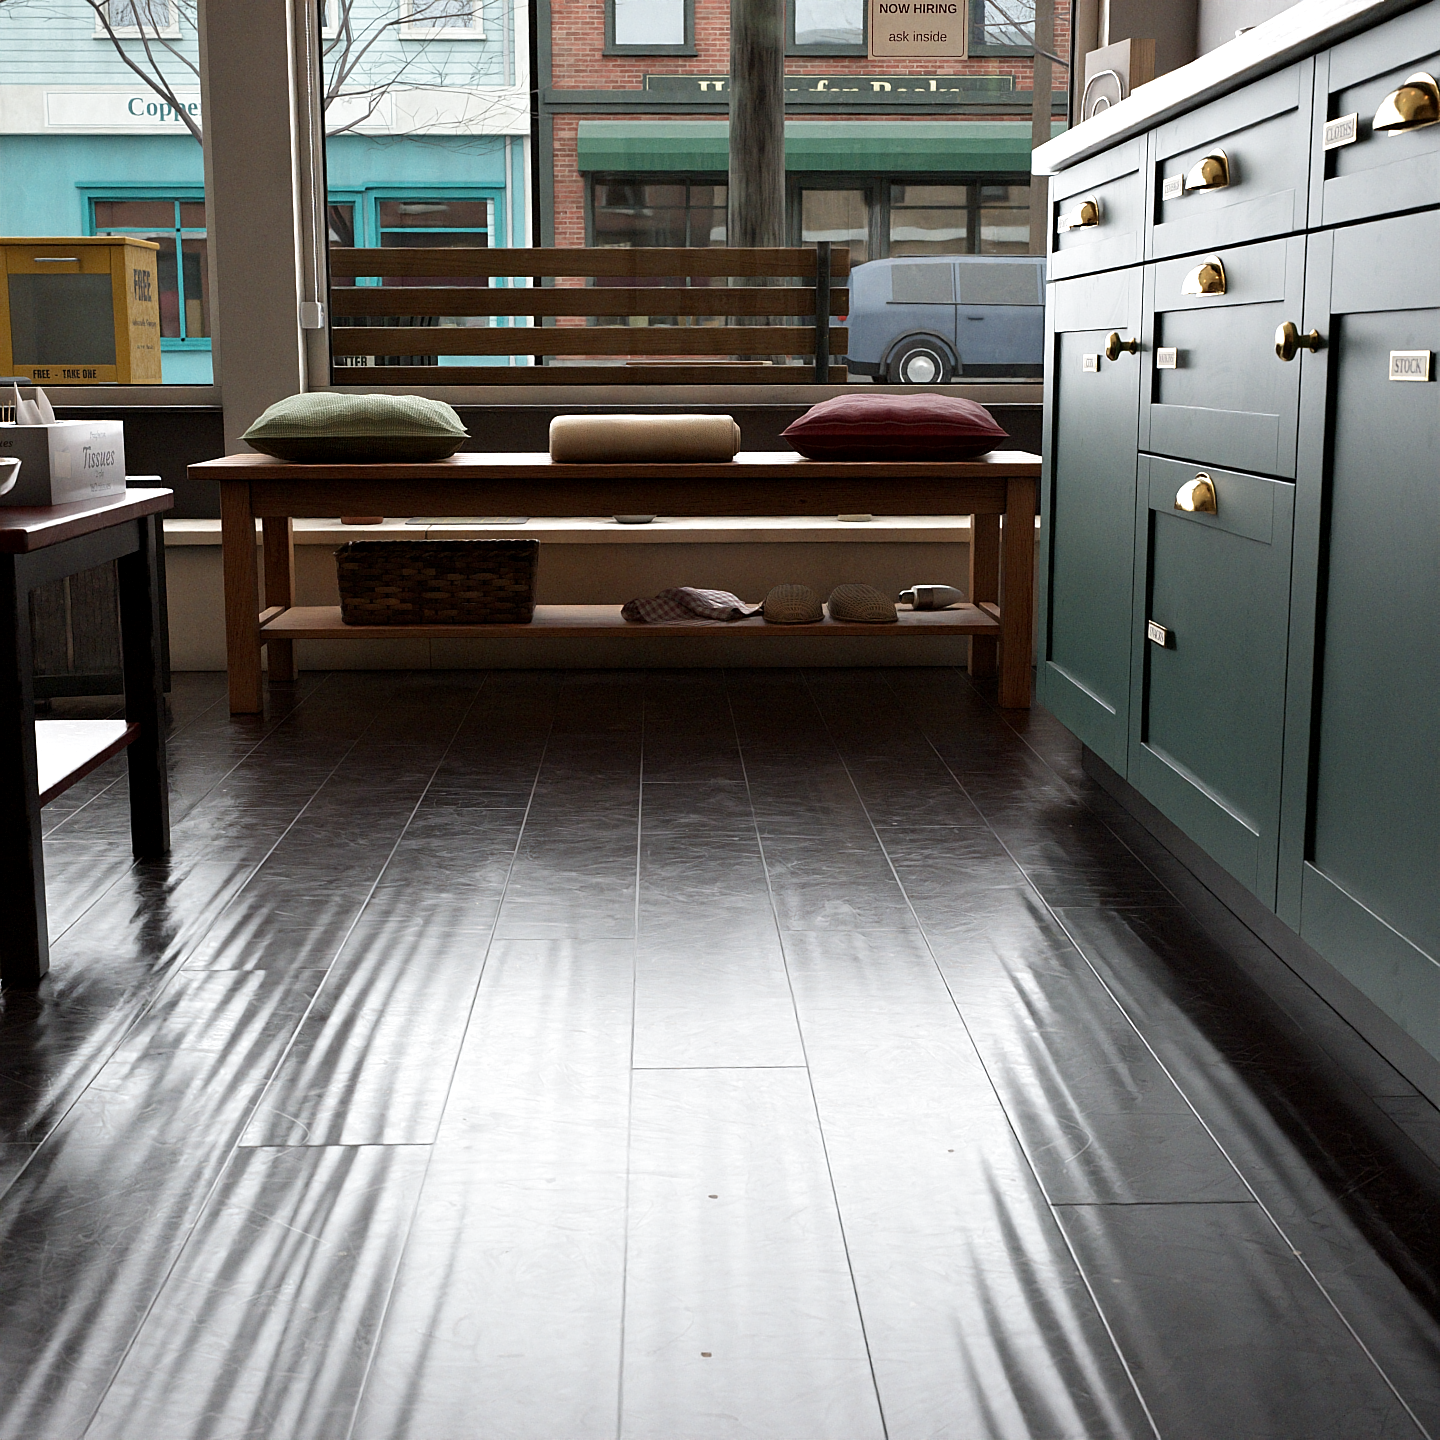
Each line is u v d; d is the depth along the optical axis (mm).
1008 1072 1759
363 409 3515
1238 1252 1404
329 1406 1200
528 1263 1389
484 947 2135
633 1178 1533
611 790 2911
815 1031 1867
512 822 2711
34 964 2020
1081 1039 1843
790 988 1994
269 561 3861
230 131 4129
